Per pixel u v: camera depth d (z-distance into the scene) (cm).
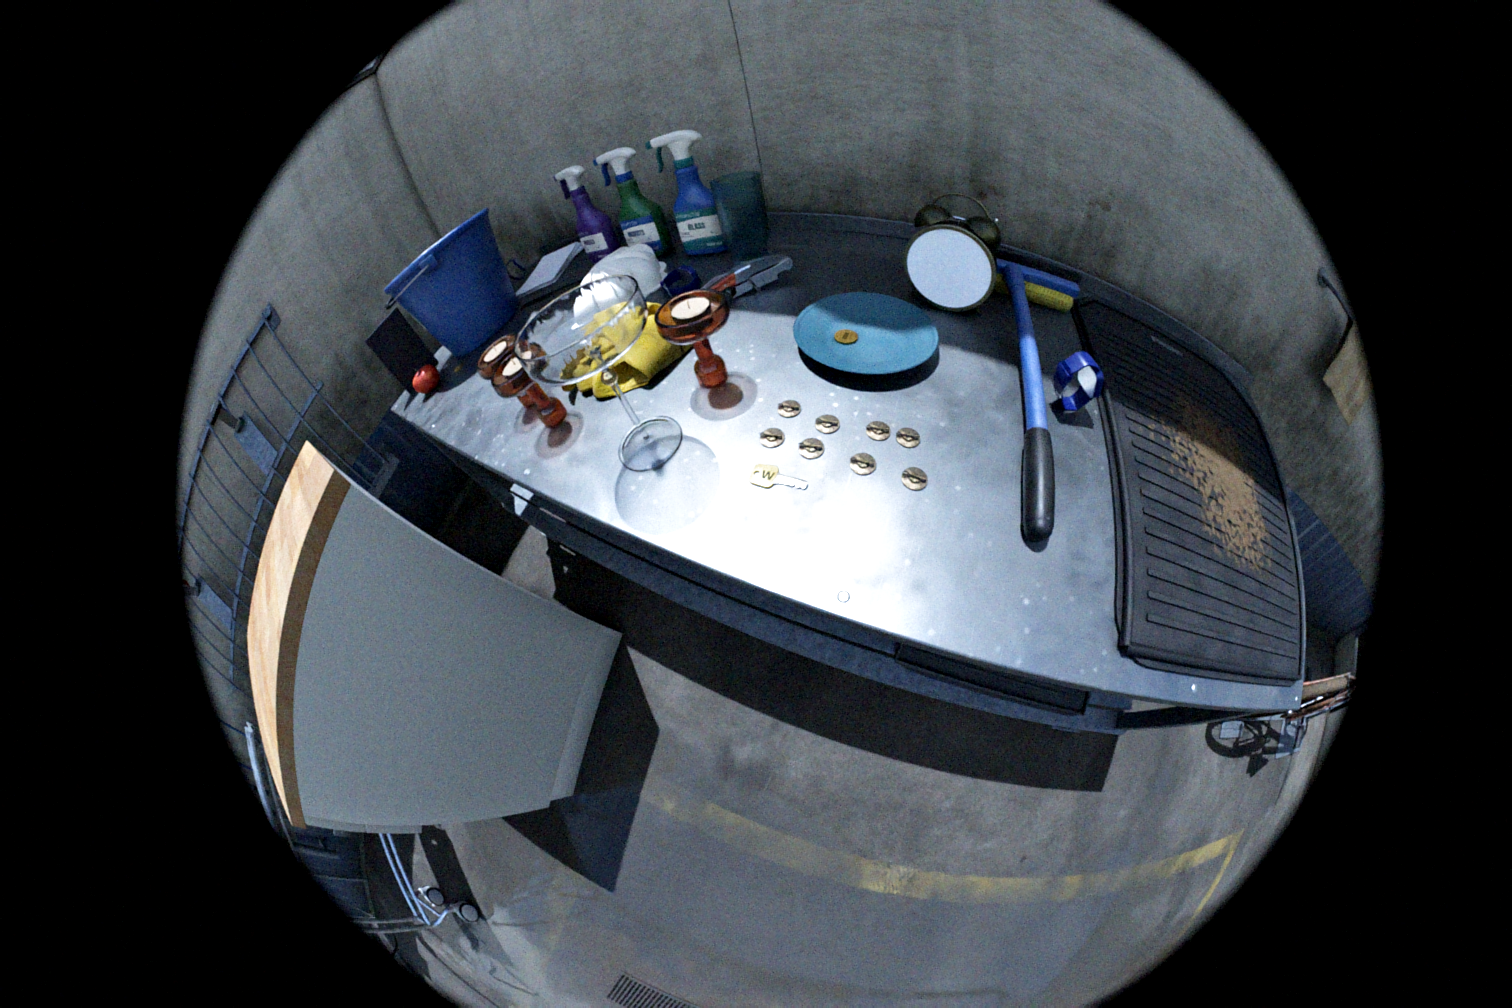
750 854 69.2
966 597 25.3
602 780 81.9
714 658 98.9
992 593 25.1
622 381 41.7
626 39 25.0
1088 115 18.4
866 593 26.6
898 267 49.3
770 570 28.4
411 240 71.5
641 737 88.6
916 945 44.8
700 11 20.0
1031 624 23.4
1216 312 28.4
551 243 80.4
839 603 26.5
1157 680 18.1
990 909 47.1
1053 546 26.0
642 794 79.7
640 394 40.4
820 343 39.7
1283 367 19.6
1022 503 28.3
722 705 92.1
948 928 46.5
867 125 38.6
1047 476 25.8
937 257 36.9
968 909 49.2
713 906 59.7
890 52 24.1
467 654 50.7
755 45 27.5
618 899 59.6
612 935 50.3
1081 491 27.9
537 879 60.0
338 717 19.9
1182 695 16.4
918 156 40.7
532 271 78.3
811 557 28.5
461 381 53.0
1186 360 34.8
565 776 76.9
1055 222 39.0
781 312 45.1
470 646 51.6
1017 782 68.8
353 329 64.8
